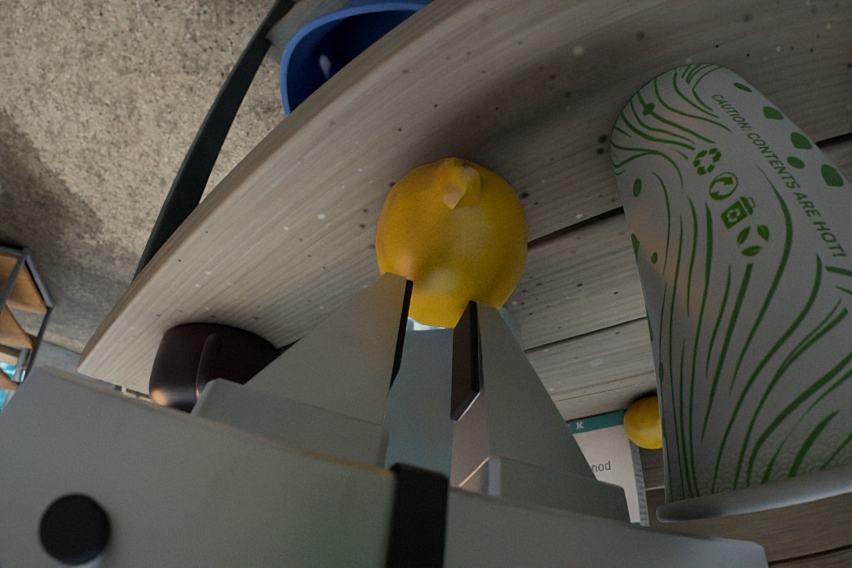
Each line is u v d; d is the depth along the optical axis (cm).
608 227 13.8
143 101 77.3
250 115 84.8
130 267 139.6
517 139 10.7
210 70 72.6
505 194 9.6
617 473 34.3
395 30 9.3
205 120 40.5
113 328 22.2
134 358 26.4
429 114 10.1
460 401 8.7
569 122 9.9
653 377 28.0
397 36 9.0
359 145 11.2
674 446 6.9
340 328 8.0
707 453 5.8
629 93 8.7
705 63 7.3
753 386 5.0
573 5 6.8
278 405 6.0
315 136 10.9
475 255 9.6
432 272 10.0
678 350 7.0
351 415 6.6
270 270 17.2
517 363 8.9
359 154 11.5
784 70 6.4
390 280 9.8
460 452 8.3
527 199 13.0
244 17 62.1
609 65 8.1
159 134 87.0
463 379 8.9
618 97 8.9
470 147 11.1
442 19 7.8
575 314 19.9
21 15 47.8
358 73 9.6
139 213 113.3
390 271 11.1
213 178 102.7
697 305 6.4
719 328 5.9
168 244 17.5
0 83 61.4
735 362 5.4
